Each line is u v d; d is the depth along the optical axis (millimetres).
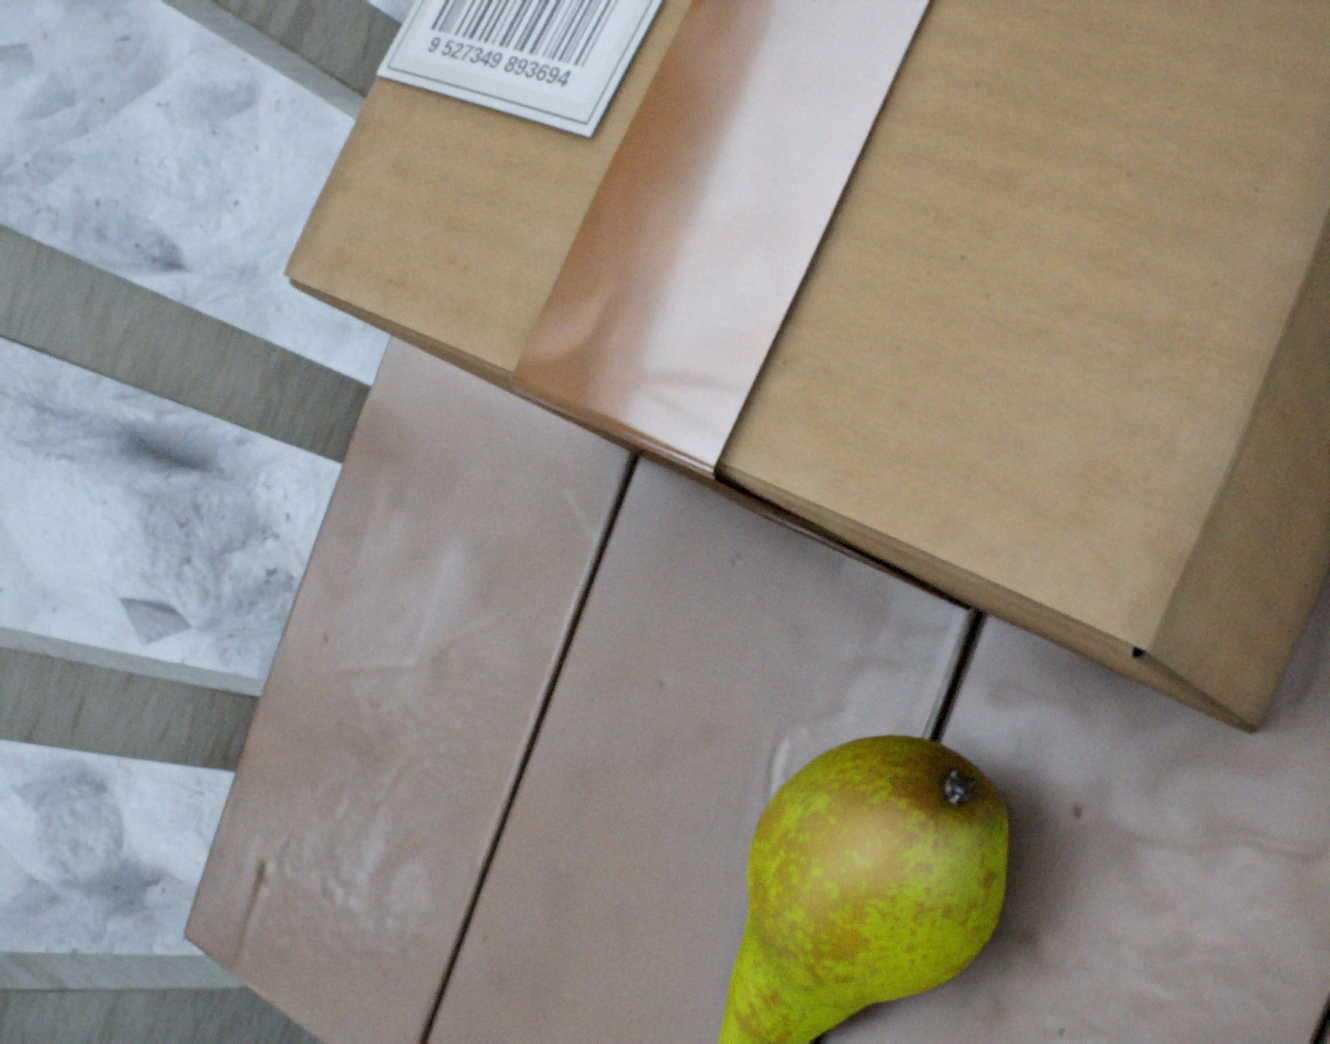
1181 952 293
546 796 392
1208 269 194
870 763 291
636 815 376
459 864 403
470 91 281
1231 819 294
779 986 305
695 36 253
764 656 366
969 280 215
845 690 351
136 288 437
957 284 216
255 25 443
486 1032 386
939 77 225
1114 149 206
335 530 458
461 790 408
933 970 284
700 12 253
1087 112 210
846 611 356
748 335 232
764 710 362
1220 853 294
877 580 353
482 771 406
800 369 229
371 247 288
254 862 447
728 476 235
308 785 441
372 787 427
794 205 233
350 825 428
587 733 389
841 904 279
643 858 372
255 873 446
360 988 413
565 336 253
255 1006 568
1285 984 279
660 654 382
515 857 393
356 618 445
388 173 291
